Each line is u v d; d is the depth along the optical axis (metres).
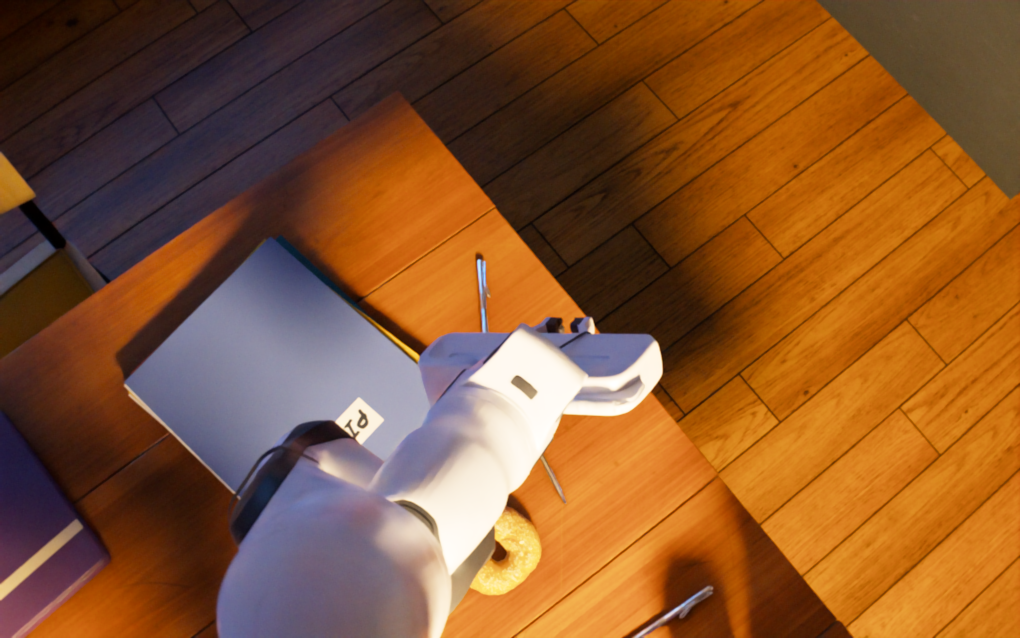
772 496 1.875
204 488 1.112
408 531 0.550
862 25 2.132
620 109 2.115
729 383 1.939
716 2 2.203
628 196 2.054
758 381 1.941
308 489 0.621
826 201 2.061
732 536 1.108
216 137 2.079
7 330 1.451
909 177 2.082
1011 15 1.766
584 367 0.861
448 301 1.184
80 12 2.173
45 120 2.088
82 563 1.057
